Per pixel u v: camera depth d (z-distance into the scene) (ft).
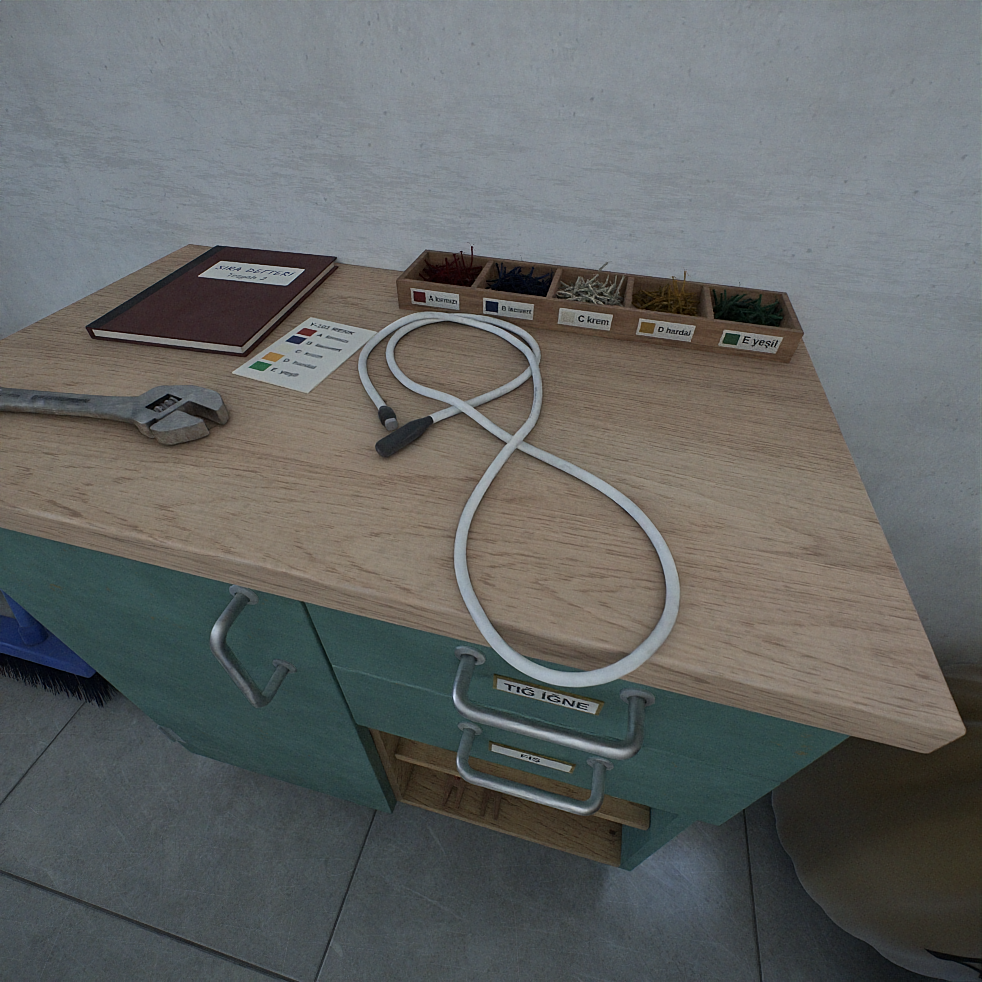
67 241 2.210
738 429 1.254
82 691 3.138
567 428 1.239
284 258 1.870
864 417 1.872
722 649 0.825
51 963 2.266
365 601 0.912
